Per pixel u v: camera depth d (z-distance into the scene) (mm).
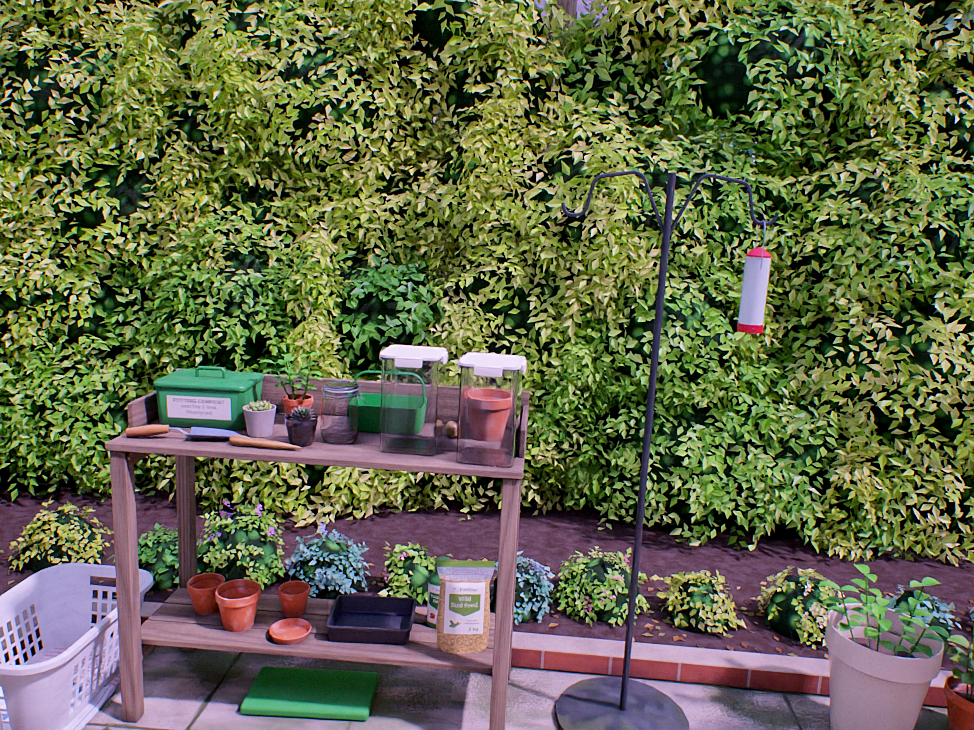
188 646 2236
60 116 3496
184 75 3744
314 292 3406
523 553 3343
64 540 2948
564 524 3675
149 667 2504
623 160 3566
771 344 3676
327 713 2281
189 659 2556
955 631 2886
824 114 3701
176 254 3446
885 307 3426
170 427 2236
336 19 3823
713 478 3363
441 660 2201
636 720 2294
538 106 3656
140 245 3643
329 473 3511
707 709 2429
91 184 3649
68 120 3505
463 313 3683
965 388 3293
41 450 3549
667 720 2319
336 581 2842
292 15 3757
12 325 3589
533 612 2800
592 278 3478
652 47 3651
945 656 2714
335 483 3414
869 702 2188
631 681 2514
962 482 3426
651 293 3436
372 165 3607
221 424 2228
